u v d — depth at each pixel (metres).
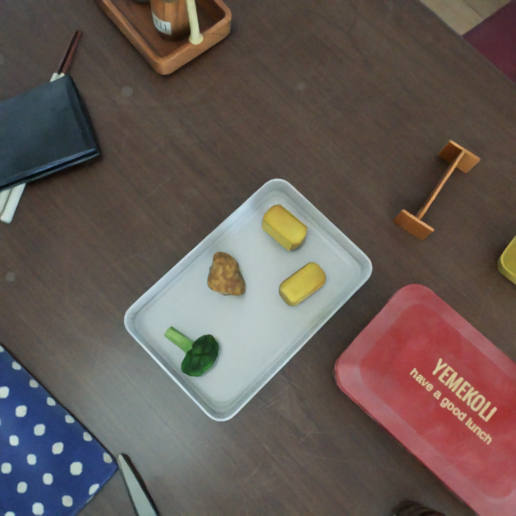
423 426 0.481
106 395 0.526
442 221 0.586
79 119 0.561
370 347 0.498
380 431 0.530
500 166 0.605
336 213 0.582
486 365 0.497
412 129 0.611
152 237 0.567
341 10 0.644
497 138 0.613
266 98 0.612
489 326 0.560
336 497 0.513
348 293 0.548
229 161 0.591
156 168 0.585
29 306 0.544
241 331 0.544
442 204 0.590
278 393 0.534
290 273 0.561
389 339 0.499
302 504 0.511
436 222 0.585
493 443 0.479
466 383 0.490
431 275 0.570
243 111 0.606
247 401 0.509
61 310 0.544
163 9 0.567
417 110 0.617
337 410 0.533
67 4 0.629
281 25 0.636
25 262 0.554
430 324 0.503
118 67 0.613
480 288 0.569
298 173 0.591
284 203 0.579
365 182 0.593
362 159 0.599
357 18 0.643
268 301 0.553
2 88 0.600
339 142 0.603
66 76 0.577
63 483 0.488
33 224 0.564
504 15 0.988
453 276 0.571
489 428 0.482
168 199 0.577
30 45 0.614
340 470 0.519
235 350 0.539
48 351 0.534
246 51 0.625
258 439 0.523
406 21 0.645
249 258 0.563
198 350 0.498
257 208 0.575
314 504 0.511
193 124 0.600
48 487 0.490
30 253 0.557
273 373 0.516
